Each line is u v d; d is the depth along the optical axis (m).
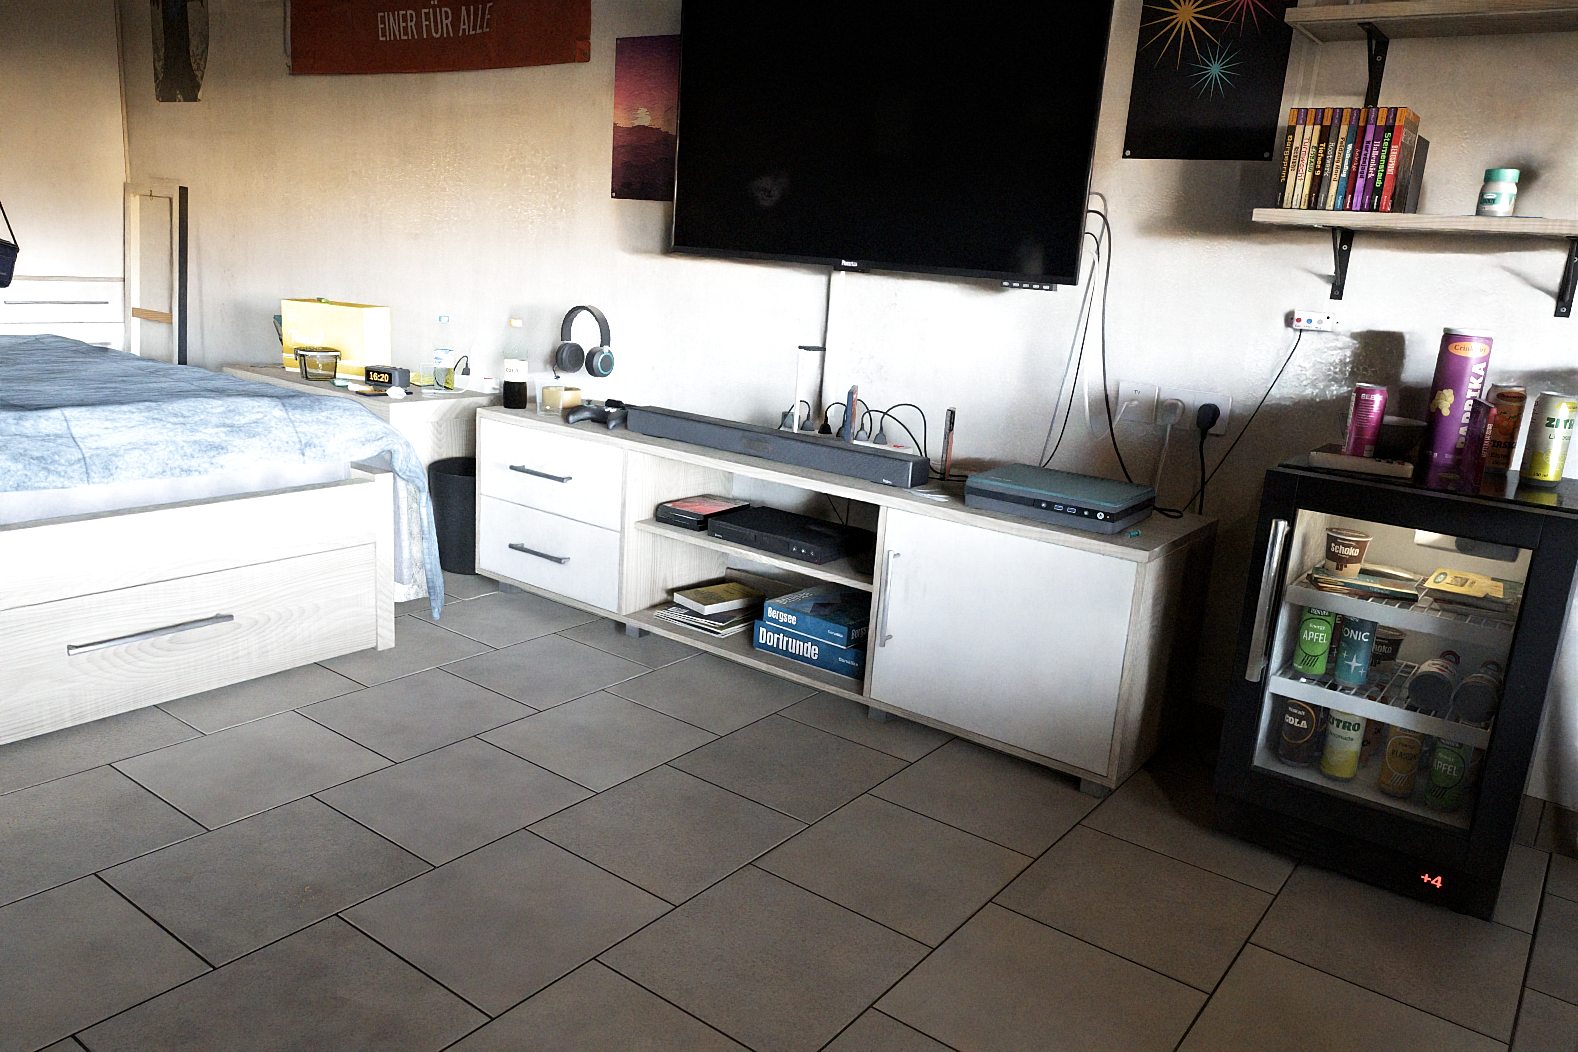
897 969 1.620
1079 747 2.140
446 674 2.551
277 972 1.521
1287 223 2.047
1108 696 2.091
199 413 2.248
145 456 2.120
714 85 2.840
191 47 4.410
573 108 3.284
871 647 2.385
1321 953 1.735
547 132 3.360
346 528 2.520
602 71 3.199
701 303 3.112
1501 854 1.740
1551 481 1.851
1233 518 2.362
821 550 2.495
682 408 3.208
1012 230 2.435
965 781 2.214
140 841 1.806
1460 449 1.985
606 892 1.757
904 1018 1.518
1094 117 2.296
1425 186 2.076
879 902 1.783
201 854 1.782
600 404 3.236
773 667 2.551
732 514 2.724
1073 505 2.119
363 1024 1.435
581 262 3.356
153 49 4.571
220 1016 1.431
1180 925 1.781
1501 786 1.727
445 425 3.405
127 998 1.452
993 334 2.618
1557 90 1.944
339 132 3.947
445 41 3.556
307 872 1.753
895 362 2.781
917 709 2.341
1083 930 1.748
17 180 4.500
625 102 3.164
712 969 1.591
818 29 2.642
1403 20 1.922
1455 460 1.989
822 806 2.074
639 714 2.413
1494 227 1.856
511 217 3.504
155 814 1.888
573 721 2.356
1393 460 2.009
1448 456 1.989
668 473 2.848
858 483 2.406
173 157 4.612
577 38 3.213
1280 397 2.274
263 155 4.237
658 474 2.820
